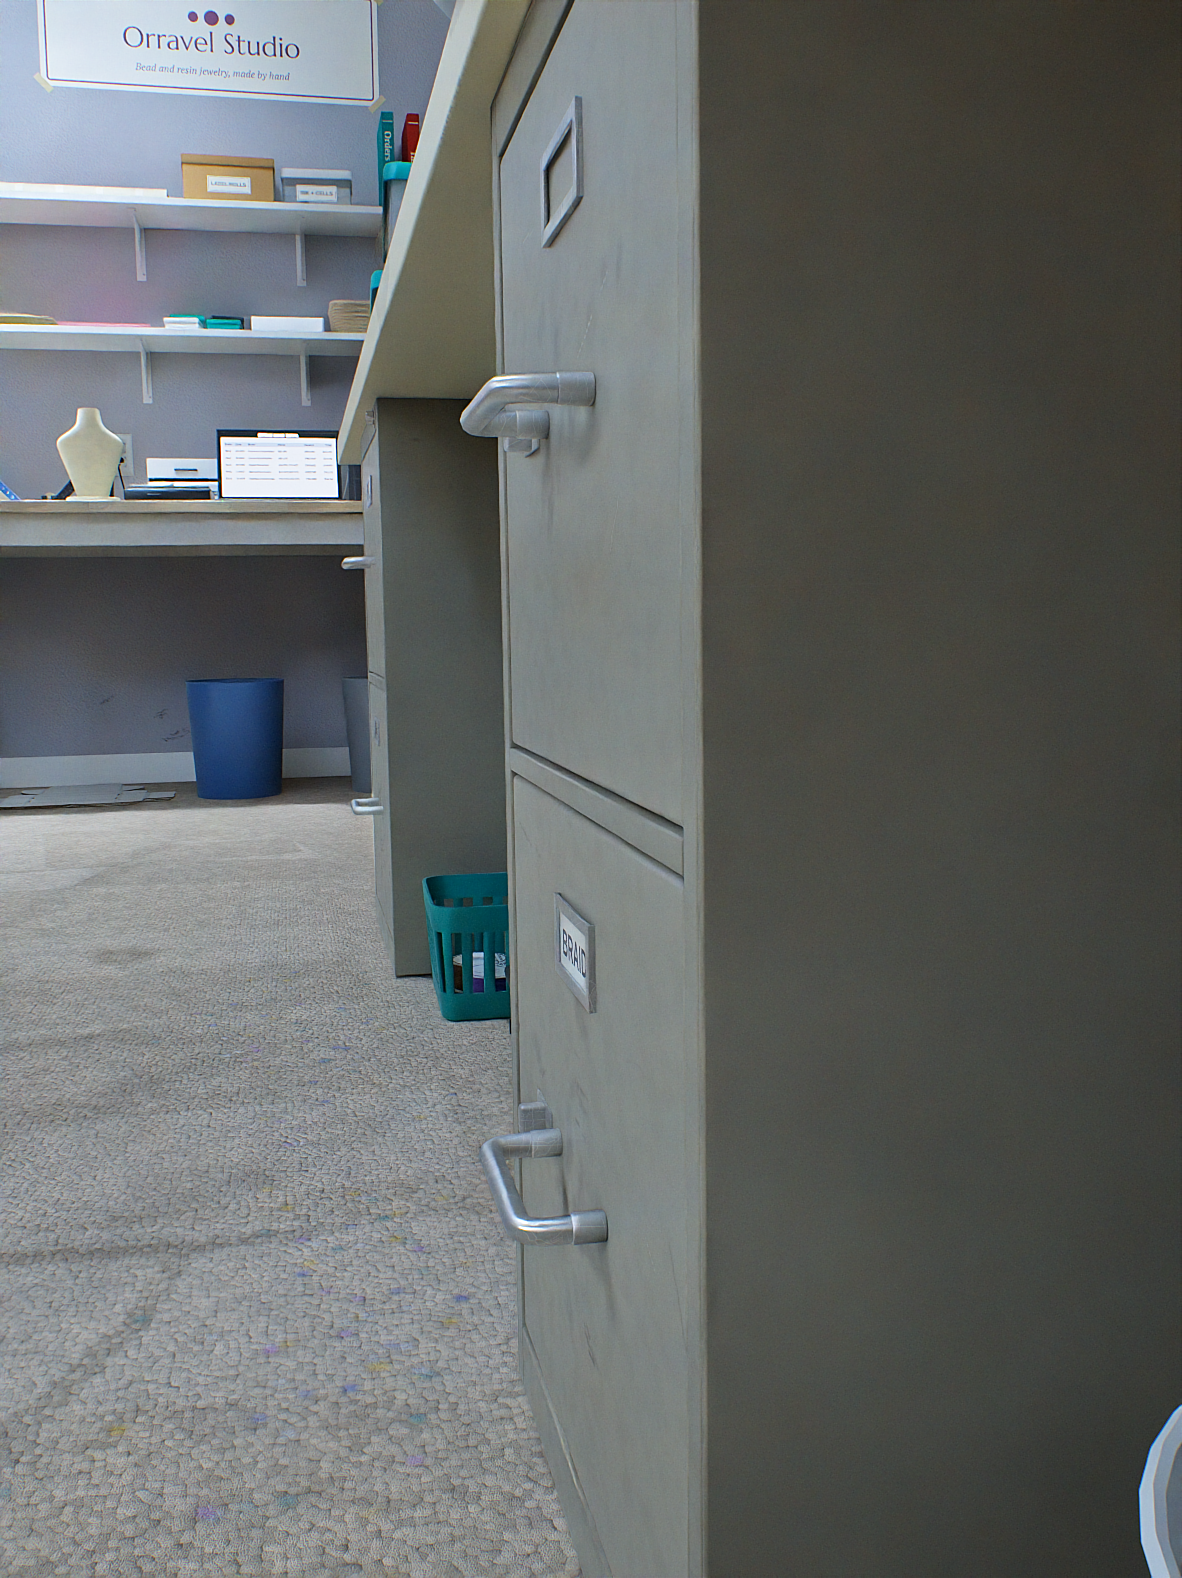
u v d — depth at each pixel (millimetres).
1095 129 414
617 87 478
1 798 3768
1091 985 444
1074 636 430
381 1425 778
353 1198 1088
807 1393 440
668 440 433
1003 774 430
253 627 4114
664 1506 492
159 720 4089
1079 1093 447
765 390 402
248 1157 1176
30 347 3889
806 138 397
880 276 405
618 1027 533
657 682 457
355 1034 1527
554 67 581
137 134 3908
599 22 500
